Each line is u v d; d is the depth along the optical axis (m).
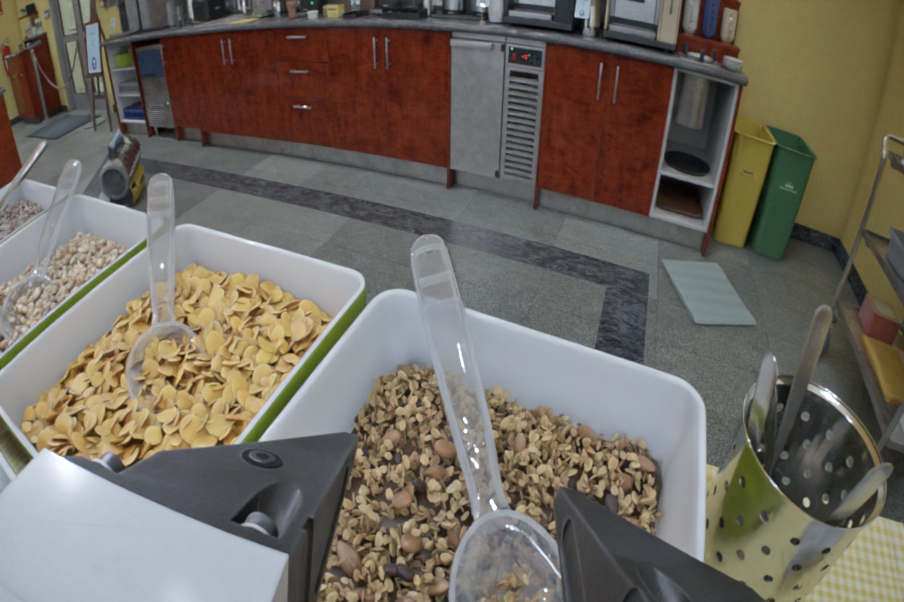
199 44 3.366
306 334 0.379
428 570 0.268
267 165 3.454
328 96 3.113
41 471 0.052
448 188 3.064
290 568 0.058
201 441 0.303
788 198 2.315
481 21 2.472
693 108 2.207
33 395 0.330
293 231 2.677
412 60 2.745
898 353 1.493
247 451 0.088
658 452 0.327
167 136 4.220
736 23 2.132
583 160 2.591
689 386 0.299
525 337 0.345
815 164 2.469
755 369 1.833
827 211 2.548
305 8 3.114
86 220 0.570
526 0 2.495
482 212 2.832
